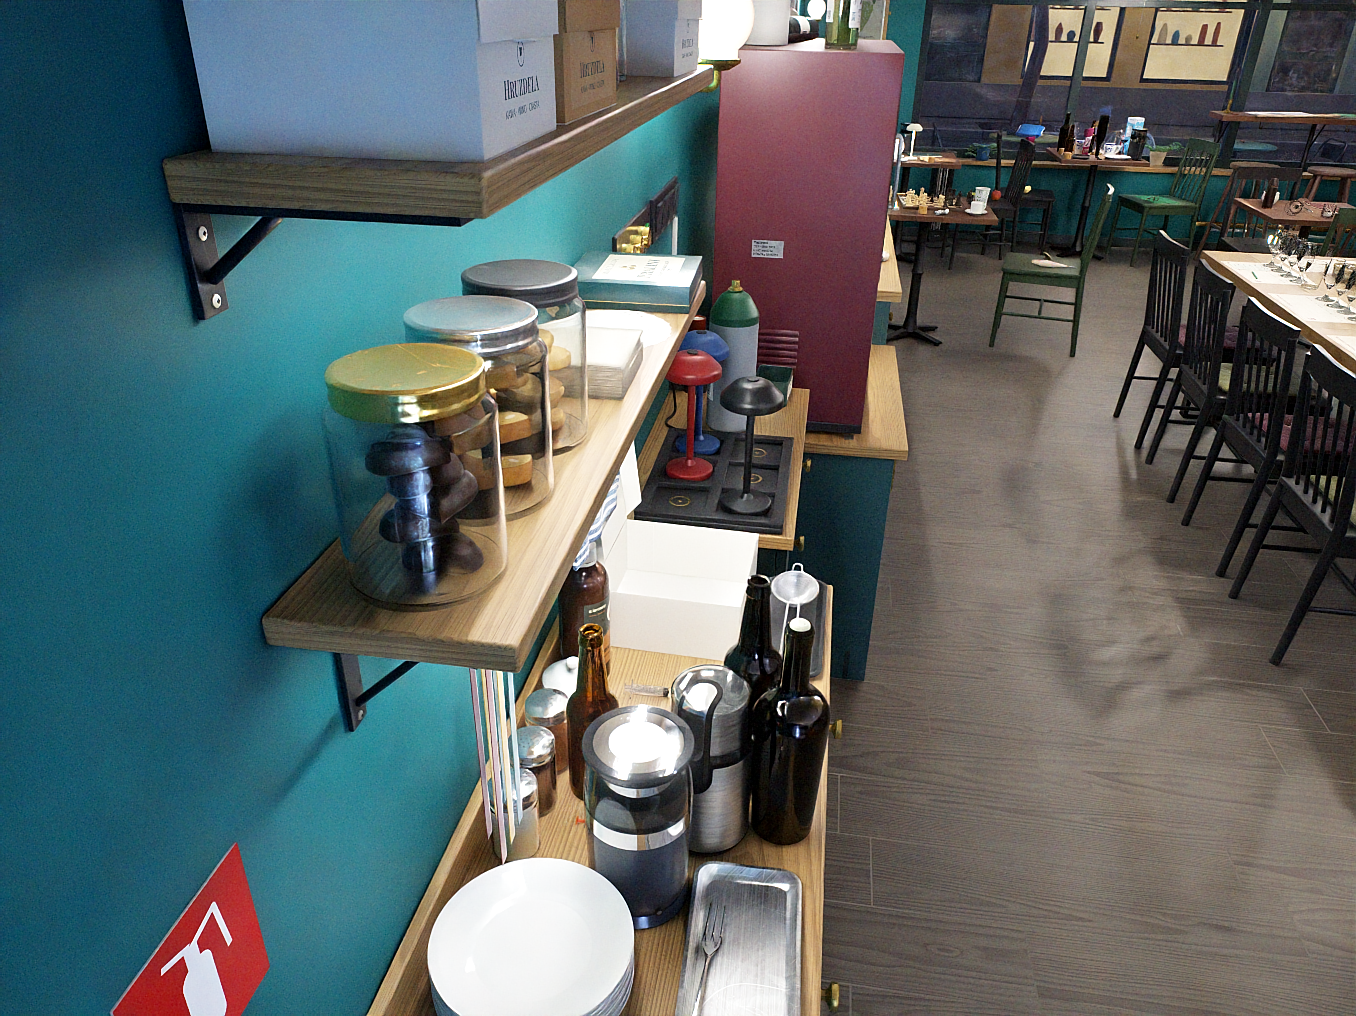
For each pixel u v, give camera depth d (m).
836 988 1.039
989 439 4.393
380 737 0.832
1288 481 2.999
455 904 0.938
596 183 1.414
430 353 0.630
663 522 1.708
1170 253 4.060
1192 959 2.013
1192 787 2.457
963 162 7.823
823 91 2.153
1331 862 2.249
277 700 0.658
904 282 6.820
